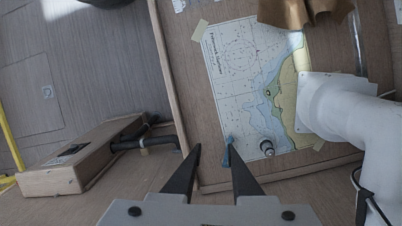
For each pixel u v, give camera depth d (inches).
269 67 19.16
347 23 18.22
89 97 54.15
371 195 9.90
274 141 20.28
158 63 52.22
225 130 20.24
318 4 15.43
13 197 27.11
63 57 52.57
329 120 15.21
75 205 23.18
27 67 53.29
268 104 19.72
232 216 3.99
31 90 54.37
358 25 18.17
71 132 55.98
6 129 51.04
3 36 51.94
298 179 20.39
